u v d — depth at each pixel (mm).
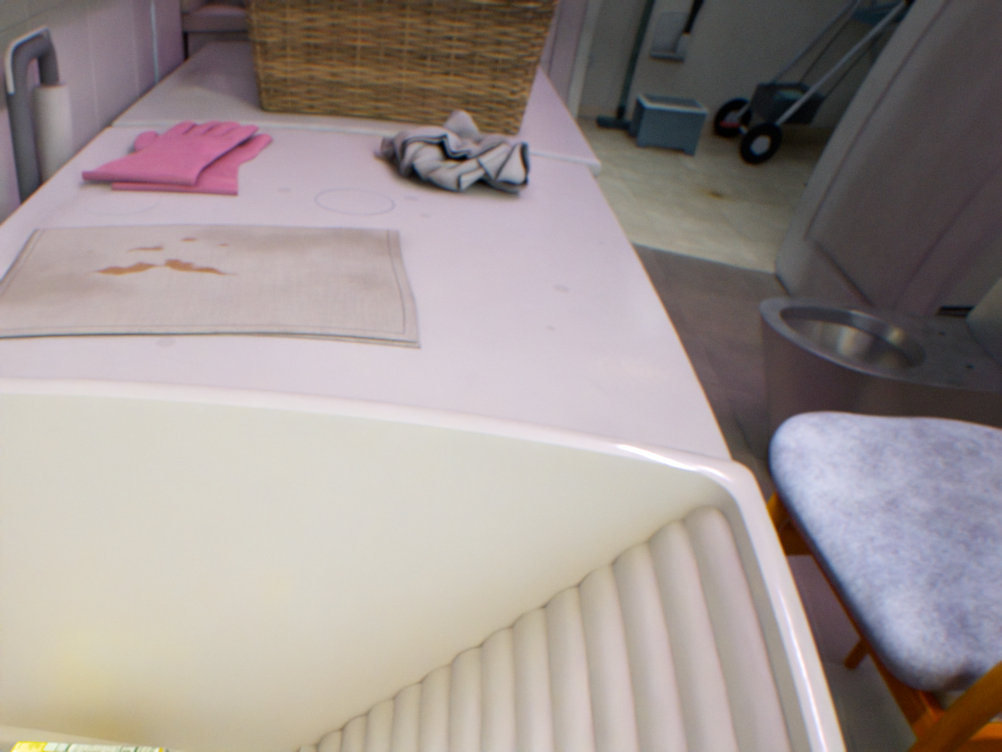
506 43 783
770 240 2825
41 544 536
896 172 1975
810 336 1646
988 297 1498
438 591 504
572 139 884
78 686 638
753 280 2555
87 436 467
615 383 505
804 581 1585
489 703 491
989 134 1736
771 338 1537
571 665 447
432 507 460
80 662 617
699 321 2310
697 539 406
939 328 1528
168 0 1182
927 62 1963
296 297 569
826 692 310
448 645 536
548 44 2248
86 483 493
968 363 1428
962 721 795
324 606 532
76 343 541
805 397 1543
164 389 446
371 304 561
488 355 522
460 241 644
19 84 690
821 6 3385
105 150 828
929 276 1807
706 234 2817
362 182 736
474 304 568
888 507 929
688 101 3451
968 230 1721
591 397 493
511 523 456
